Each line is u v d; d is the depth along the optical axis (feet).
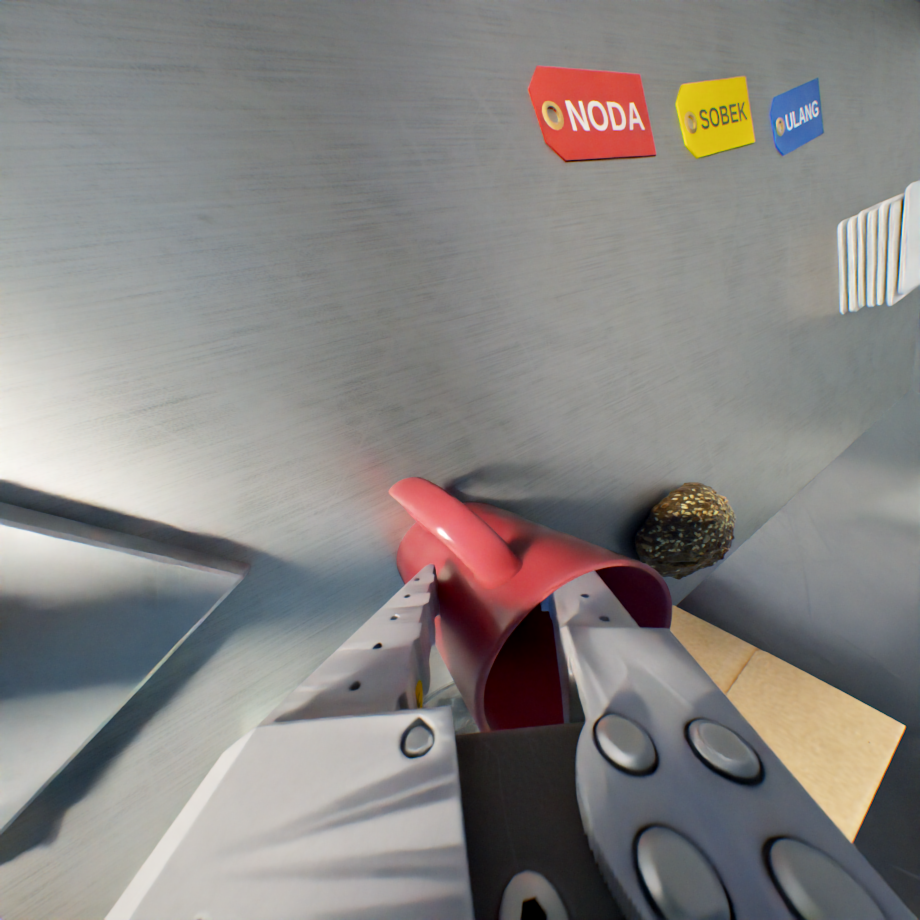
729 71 0.658
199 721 0.425
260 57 0.335
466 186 0.456
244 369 0.377
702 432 0.864
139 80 0.300
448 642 0.282
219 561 0.385
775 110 0.748
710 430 0.881
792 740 0.384
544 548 0.307
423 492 0.293
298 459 0.421
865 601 1.091
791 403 1.090
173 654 0.397
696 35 0.600
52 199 0.289
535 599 0.238
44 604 0.303
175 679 0.403
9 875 0.363
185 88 0.314
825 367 1.167
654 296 0.678
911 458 1.485
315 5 0.347
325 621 0.479
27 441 0.309
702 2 0.592
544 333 0.566
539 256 0.532
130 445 0.344
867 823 0.798
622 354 0.666
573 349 0.603
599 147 0.544
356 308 0.420
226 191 0.342
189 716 0.418
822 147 0.878
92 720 0.335
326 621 0.479
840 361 1.222
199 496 0.380
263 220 0.360
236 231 0.351
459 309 0.485
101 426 0.331
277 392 0.397
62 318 0.305
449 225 0.455
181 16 0.305
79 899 0.399
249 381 0.381
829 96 0.847
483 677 0.227
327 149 0.375
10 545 0.286
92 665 0.327
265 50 0.335
